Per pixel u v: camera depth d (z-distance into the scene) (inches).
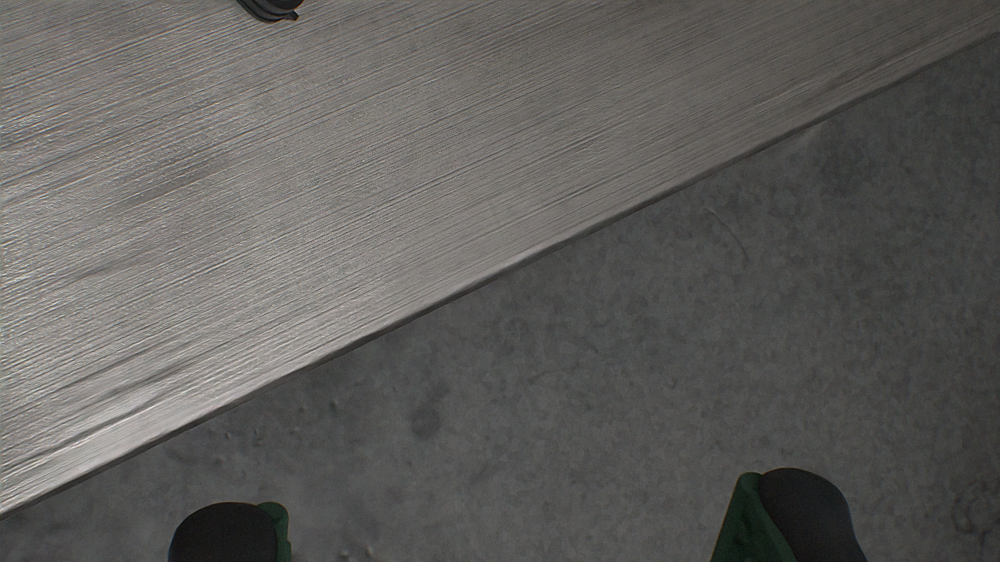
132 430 12.67
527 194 14.11
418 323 51.37
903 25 15.81
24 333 12.32
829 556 6.97
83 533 47.03
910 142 59.57
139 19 12.67
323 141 13.31
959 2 16.10
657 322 55.10
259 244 13.09
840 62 15.50
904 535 59.59
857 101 15.74
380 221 13.53
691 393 55.70
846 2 15.53
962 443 60.70
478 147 13.90
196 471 48.40
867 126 58.75
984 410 61.13
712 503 56.09
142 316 12.70
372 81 13.49
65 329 12.45
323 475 50.08
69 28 12.44
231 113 12.98
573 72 14.29
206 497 48.53
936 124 60.07
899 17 15.79
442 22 13.75
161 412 12.77
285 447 49.55
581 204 14.33
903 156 59.45
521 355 52.93
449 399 51.85
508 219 14.03
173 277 12.80
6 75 12.25
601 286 54.17
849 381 58.51
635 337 54.74
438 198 13.75
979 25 16.21
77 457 12.50
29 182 12.33
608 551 54.37
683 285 55.53
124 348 12.64
